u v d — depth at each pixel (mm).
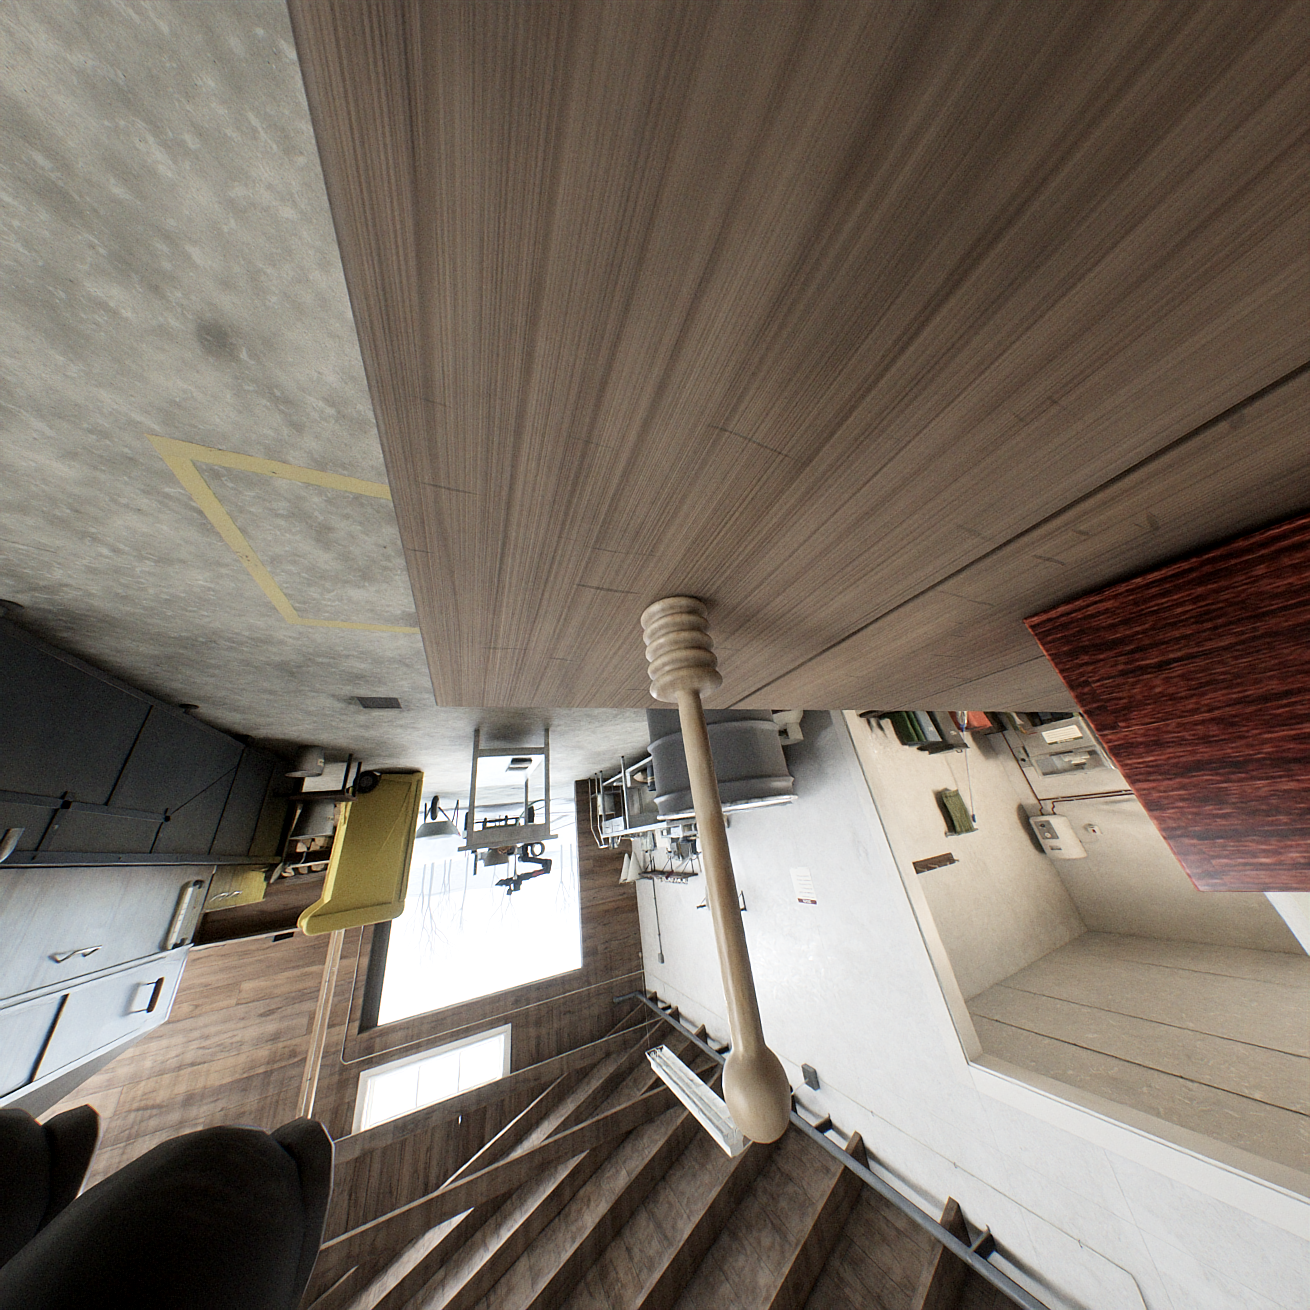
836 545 95
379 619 1496
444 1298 2683
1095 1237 1439
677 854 3644
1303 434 81
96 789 1456
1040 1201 1578
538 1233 2788
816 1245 1973
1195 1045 2382
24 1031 1284
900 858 2209
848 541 94
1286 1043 2292
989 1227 1720
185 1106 3302
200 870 2081
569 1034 4538
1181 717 114
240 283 623
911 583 117
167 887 1860
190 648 1503
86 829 1428
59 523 957
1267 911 3357
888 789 4013
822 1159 2384
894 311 51
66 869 1387
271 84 472
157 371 711
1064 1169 1522
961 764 4746
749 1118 63
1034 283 50
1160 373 64
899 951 2150
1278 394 71
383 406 53
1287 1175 1152
